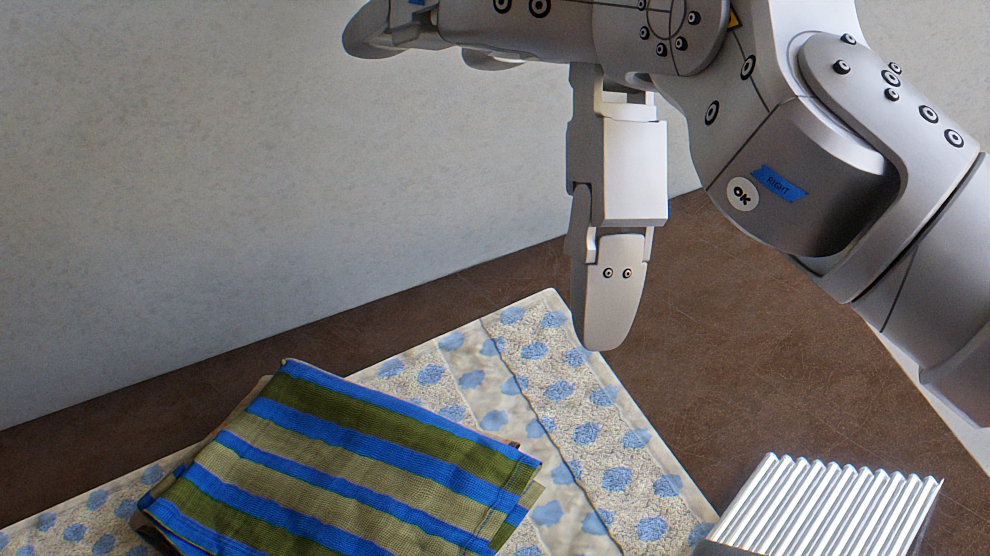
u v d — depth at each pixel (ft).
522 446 1.774
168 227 1.831
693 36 1.058
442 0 1.256
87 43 1.628
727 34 1.061
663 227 2.278
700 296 2.098
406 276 2.129
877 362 1.938
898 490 1.696
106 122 1.697
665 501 1.678
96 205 1.739
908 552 1.605
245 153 1.859
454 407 1.848
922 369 1.080
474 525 1.610
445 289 2.133
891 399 1.864
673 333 2.015
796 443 1.790
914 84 2.562
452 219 2.131
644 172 1.251
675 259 2.191
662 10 1.073
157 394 1.876
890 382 1.897
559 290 2.123
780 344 1.983
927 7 2.486
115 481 1.670
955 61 2.592
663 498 1.683
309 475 1.641
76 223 1.729
